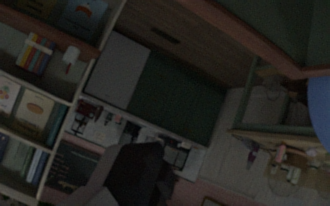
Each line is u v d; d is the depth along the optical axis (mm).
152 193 72
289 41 584
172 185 81
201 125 3862
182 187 3994
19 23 1404
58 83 1683
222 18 518
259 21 547
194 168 3917
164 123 3633
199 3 499
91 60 1571
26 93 1536
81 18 1707
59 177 3625
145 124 3493
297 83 2403
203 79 3954
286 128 2000
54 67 1673
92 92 3282
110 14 1804
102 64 3332
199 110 3851
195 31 2723
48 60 1537
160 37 3190
